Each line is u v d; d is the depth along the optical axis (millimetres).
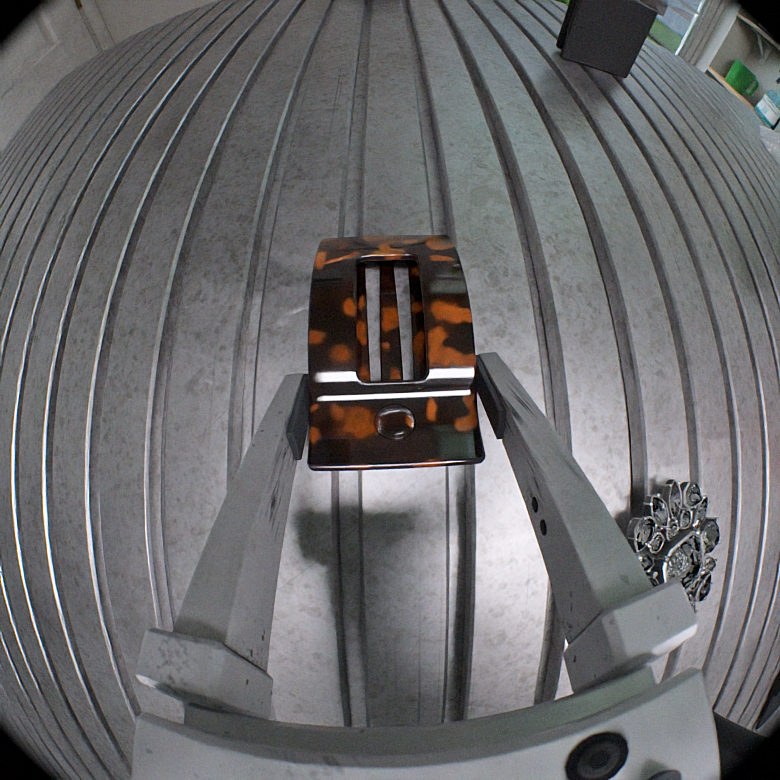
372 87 175
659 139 179
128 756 79
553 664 112
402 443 108
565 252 148
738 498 122
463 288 118
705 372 136
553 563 63
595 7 128
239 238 147
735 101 270
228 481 125
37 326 139
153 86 201
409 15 234
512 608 114
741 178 183
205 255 146
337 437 110
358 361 127
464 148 161
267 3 241
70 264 148
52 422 132
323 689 106
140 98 191
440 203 166
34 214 162
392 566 119
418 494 124
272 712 111
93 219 155
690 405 136
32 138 203
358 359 127
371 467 104
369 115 167
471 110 171
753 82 320
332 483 125
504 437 98
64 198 162
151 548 118
